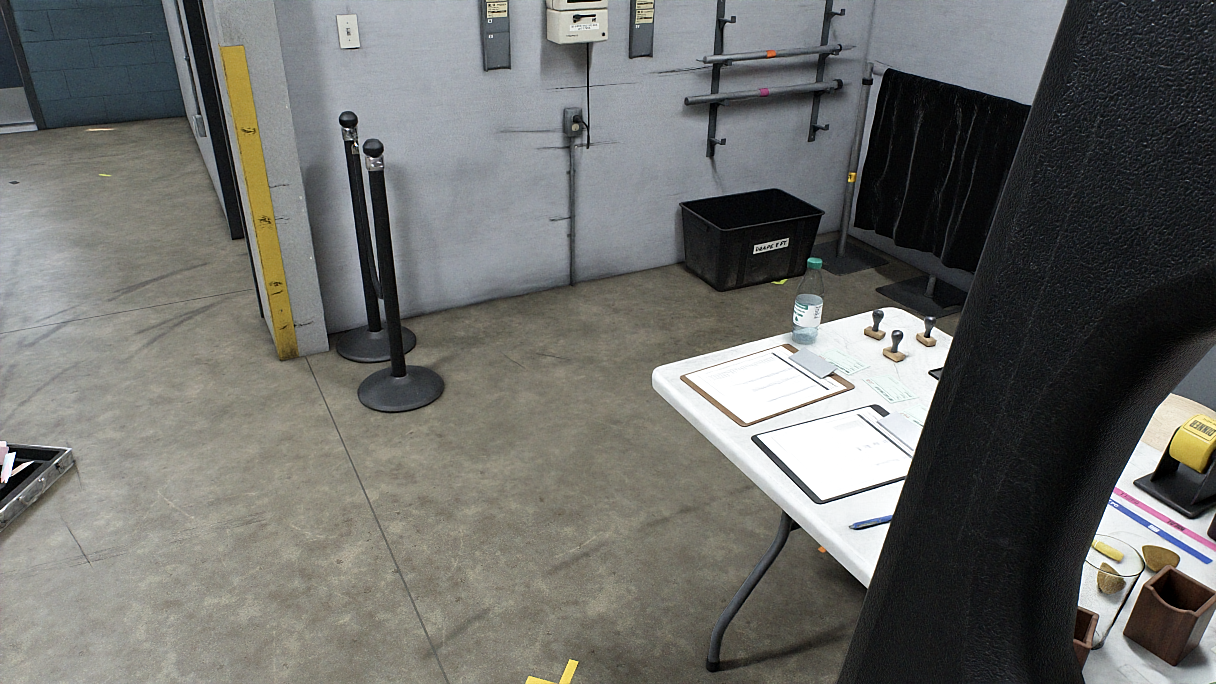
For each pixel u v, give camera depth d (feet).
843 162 15.014
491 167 11.963
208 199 16.582
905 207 12.798
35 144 19.609
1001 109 11.137
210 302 12.697
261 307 12.208
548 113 12.012
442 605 7.557
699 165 13.604
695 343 11.825
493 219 12.325
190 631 7.258
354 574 7.871
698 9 12.402
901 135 12.708
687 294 13.191
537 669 6.969
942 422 0.779
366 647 7.138
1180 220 0.587
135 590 7.656
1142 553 4.742
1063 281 0.665
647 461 9.446
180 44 17.136
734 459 5.576
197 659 7.004
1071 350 0.664
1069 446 0.688
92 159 18.690
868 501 5.099
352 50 10.451
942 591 0.795
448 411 10.253
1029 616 0.750
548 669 6.971
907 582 0.831
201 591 7.658
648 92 12.608
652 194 13.424
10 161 18.476
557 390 10.703
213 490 8.894
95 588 7.670
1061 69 0.654
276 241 10.515
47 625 7.291
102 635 7.206
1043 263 0.678
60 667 6.913
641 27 11.997
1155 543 4.815
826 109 14.319
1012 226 0.700
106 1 20.187
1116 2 0.612
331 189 11.060
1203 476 5.299
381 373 10.765
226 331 11.918
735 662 7.062
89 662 6.961
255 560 8.009
